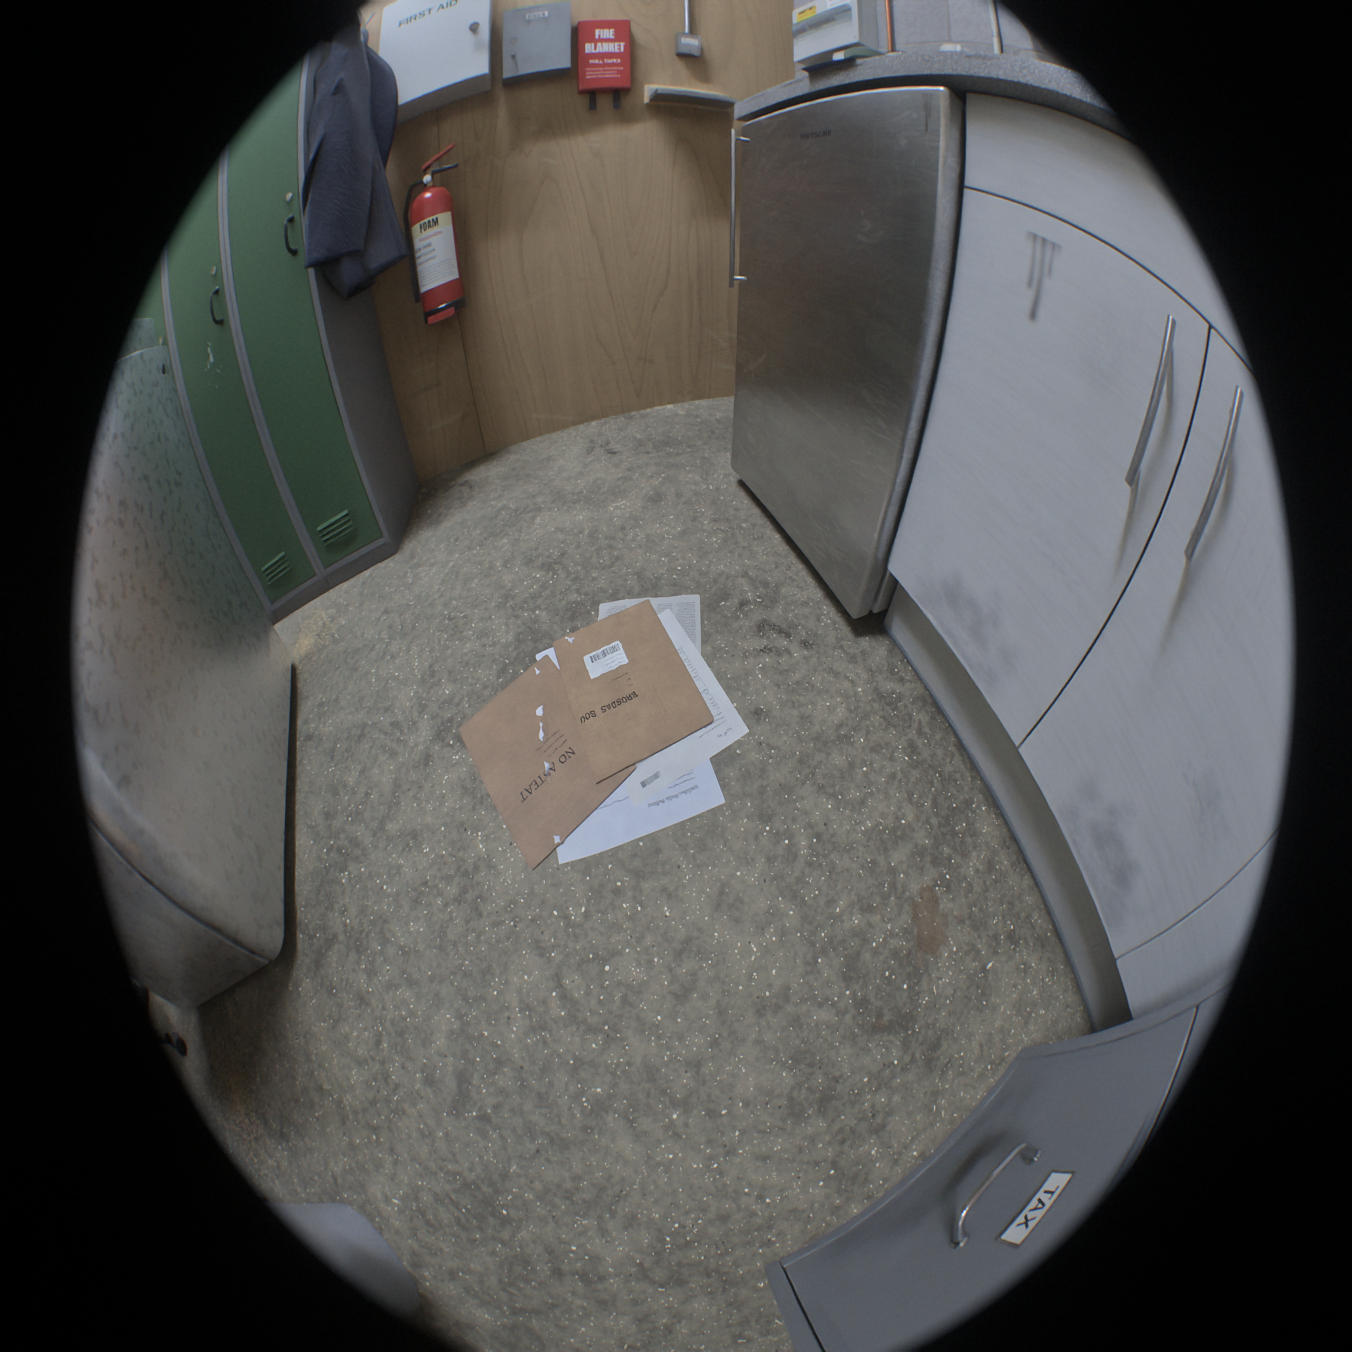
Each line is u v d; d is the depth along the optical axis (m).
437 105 0.407
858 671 0.706
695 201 0.985
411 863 0.489
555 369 1.233
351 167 0.290
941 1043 0.326
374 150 0.334
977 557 0.445
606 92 0.611
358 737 0.615
